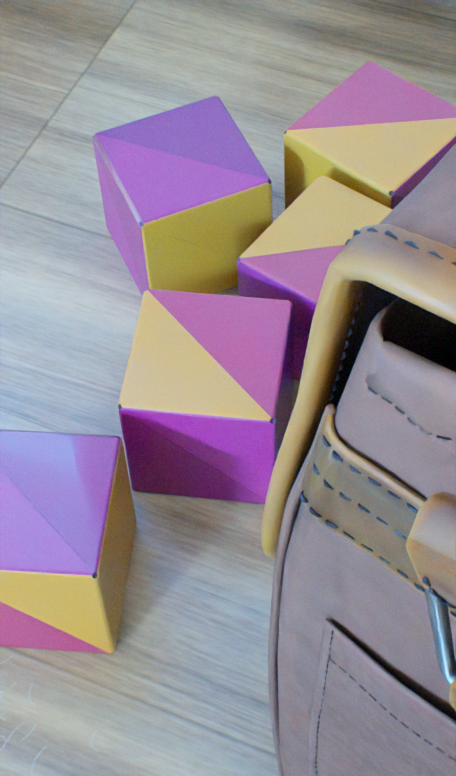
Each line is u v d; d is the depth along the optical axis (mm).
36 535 515
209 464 571
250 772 524
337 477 298
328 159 624
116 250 677
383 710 355
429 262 253
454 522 256
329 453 296
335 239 595
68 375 634
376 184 613
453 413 254
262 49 757
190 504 592
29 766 528
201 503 592
